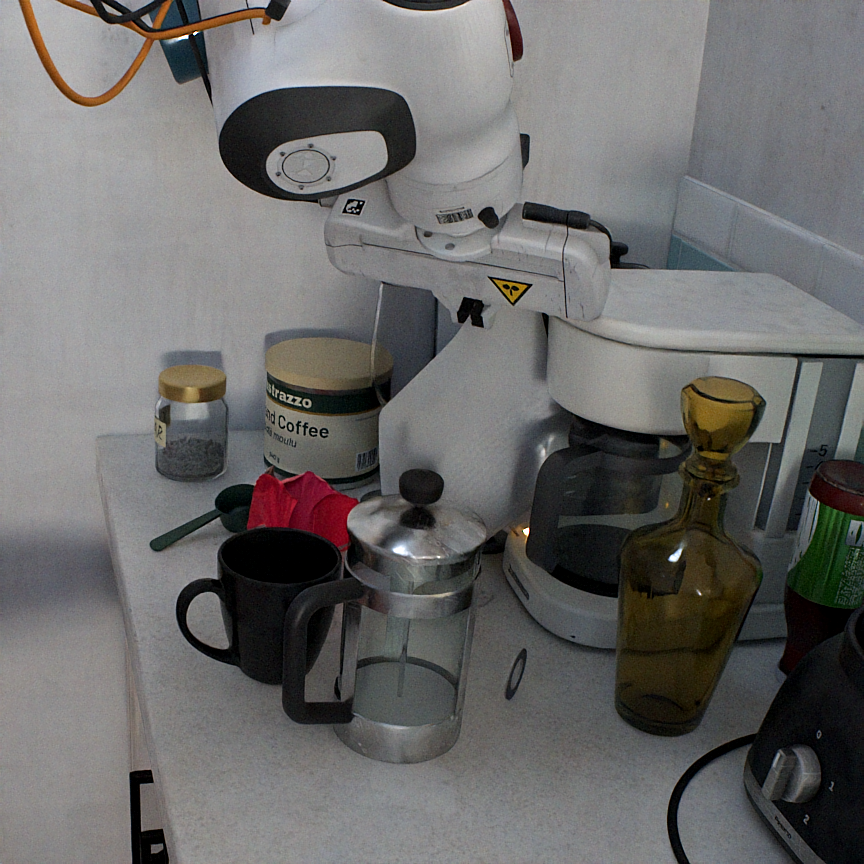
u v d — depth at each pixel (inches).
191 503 45.98
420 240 32.60
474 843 30.05
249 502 44.70
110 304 48.94
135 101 45.42
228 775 32.03
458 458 38.30
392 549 30.02
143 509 45.38
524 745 33.68
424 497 30.44
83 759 58.87
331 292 50.61
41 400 50.20
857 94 39.40
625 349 34.15
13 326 48.52
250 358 51.24
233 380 51.53
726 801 31.73
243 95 26.71
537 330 39.02
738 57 46.30
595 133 49.60
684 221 51.03
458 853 29.71
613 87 48.81
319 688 35.73
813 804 28.11
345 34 25.73
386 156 27.46
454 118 27.13
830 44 40.46
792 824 28.86
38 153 45.58
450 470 38.17
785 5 42.74
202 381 46.40
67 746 58.33
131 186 46.91
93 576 54.43
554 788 32.06
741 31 45.84
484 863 29.42
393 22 25.10
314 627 34.32
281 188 28.09
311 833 30.17
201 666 36.47
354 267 35.19
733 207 47.29
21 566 53.48
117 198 47.02
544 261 31.69
